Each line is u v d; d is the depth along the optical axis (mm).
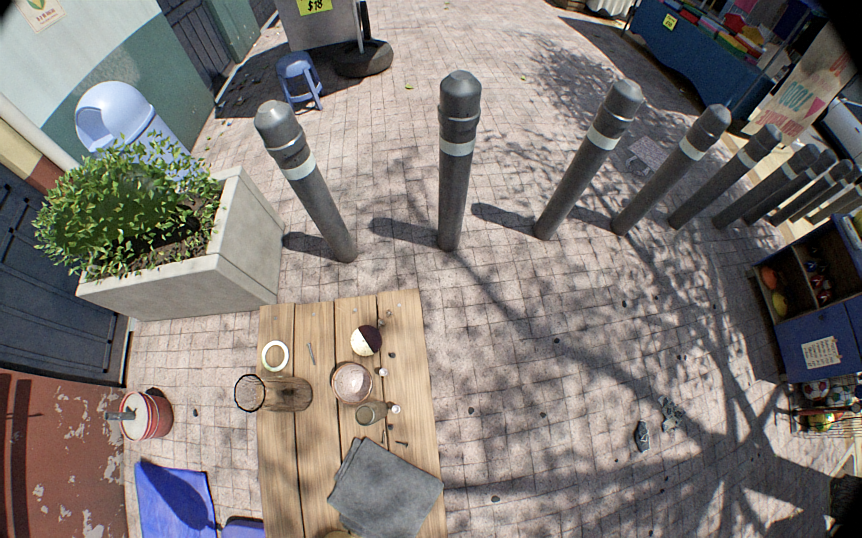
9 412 475
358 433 561
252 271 1171
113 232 780
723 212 1372
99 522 722
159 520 920
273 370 611
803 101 1203
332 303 678
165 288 990
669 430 1020
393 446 548
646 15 2192
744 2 1448
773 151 1895
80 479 727
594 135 833
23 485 422
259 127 633
